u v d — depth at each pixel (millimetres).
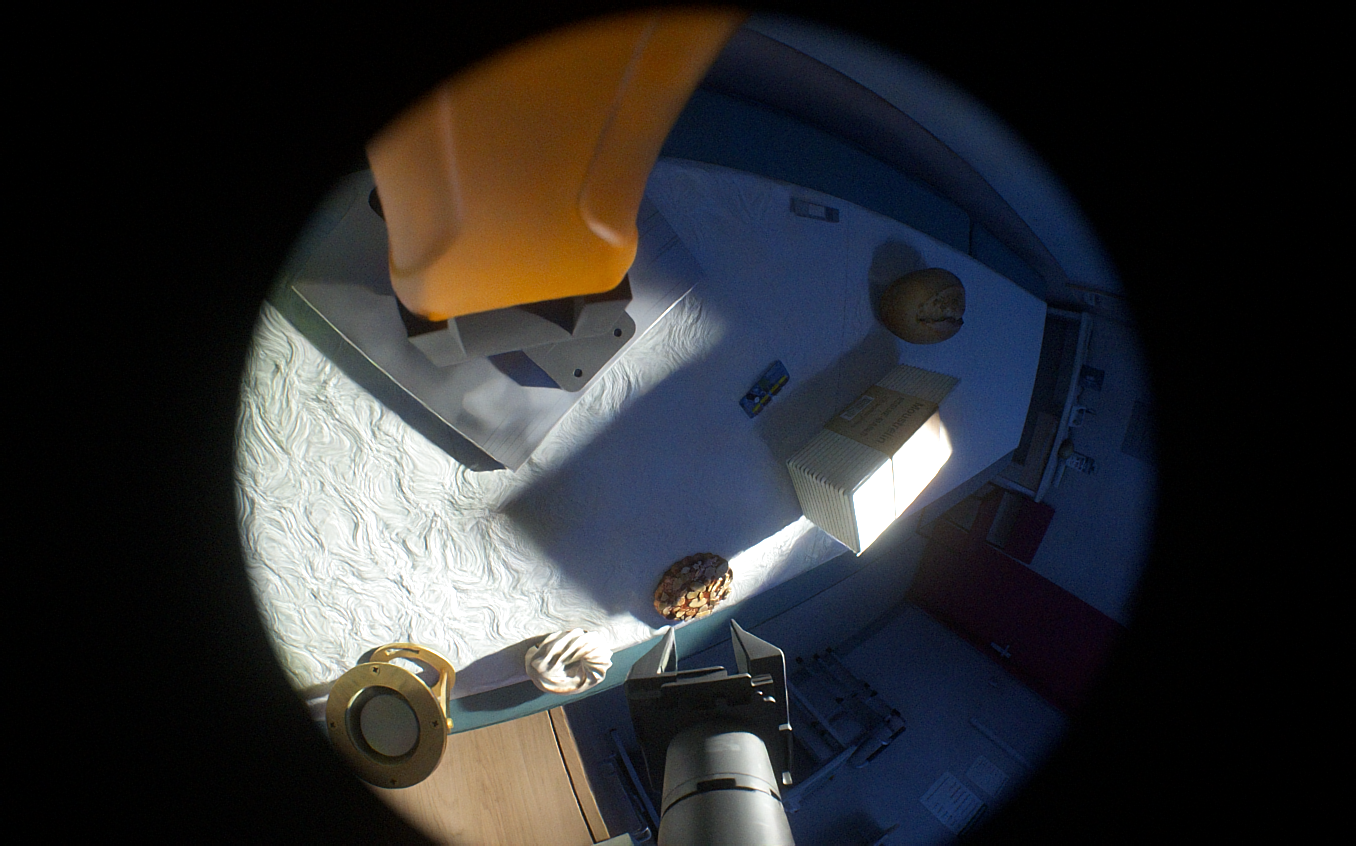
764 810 105
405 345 186
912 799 1377
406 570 243
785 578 500
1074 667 1533
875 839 1160
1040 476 1477
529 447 255
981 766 1427
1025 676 1889
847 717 1959
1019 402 840
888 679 2215
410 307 69
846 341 386
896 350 439
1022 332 697
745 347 326
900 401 388
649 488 333
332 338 163
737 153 246
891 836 1199
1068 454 1345
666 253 248
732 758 137
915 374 415
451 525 253
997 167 279
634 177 51
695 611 410
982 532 1905
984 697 1889
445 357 104
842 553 557
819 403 400
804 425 401
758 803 109
